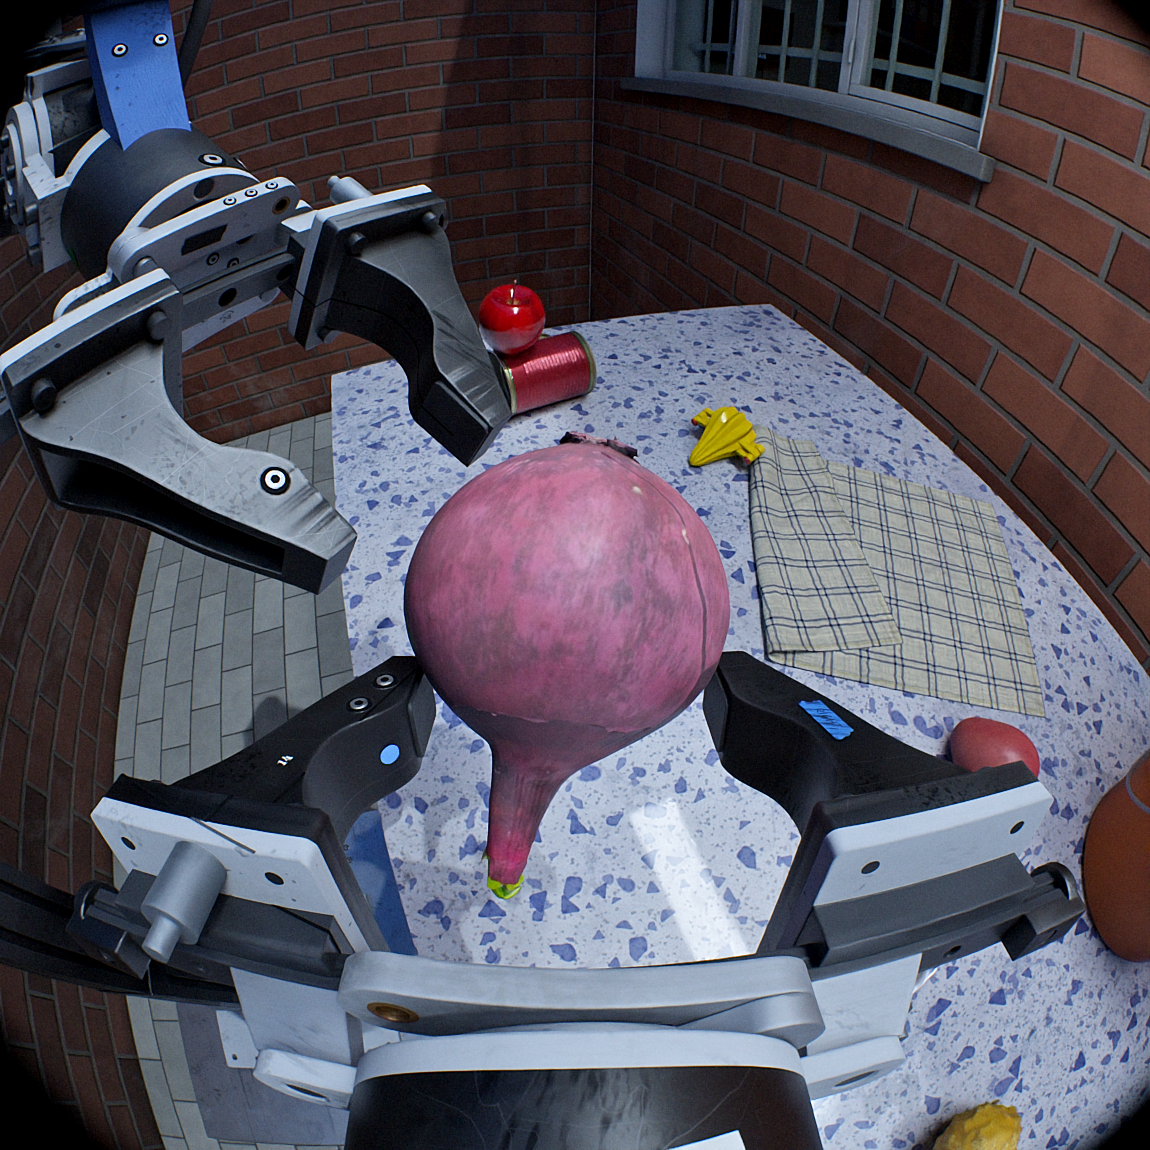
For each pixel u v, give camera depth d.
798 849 0.077
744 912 0.334
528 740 0.110
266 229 0.130
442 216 0.170
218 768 0.087
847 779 0.090
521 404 0.654
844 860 0.065
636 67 1.240
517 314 0.568
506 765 0.117
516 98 1.473
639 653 0.100
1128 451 0.491
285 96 1.180
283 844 0.063
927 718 0.430
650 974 0.051
